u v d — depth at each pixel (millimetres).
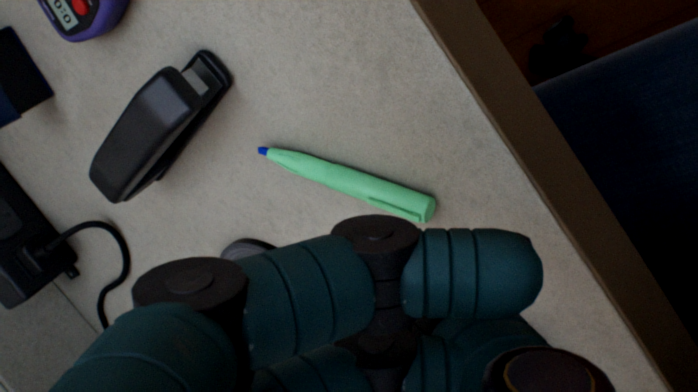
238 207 465
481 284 190
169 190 503
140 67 438
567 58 991
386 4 308
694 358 360
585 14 1039
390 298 192
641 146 602
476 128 318
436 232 199
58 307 738
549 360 189
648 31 1001
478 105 312
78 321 746
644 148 601
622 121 596
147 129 378
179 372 143
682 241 636
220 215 483
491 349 203
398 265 190
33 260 611
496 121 311
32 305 722
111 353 144
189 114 369
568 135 633
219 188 465
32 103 504
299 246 189
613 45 1041
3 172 642
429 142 338
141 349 144
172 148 457
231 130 422
